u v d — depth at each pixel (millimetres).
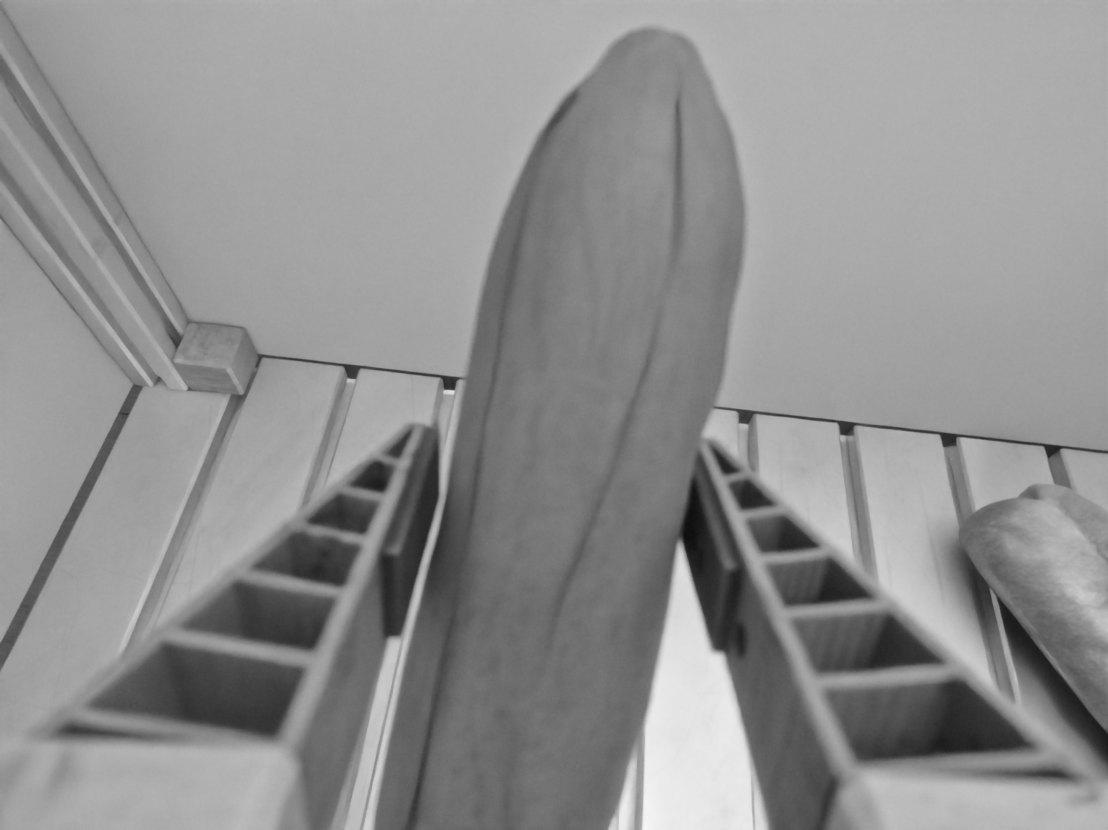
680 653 333
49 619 328
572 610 86
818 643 74
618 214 81
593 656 88
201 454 375
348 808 303
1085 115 241
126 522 354
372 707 326
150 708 64
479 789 90
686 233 83
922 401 380
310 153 286
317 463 381
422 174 289
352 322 375
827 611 72
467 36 239
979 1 215
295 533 81
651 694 97
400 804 94
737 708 81
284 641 75
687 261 83
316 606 72
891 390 375
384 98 262
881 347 347
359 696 74
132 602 334
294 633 74
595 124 84
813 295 323
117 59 261
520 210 88
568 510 85
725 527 88
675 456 89
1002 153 255
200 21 245
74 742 51
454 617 90
